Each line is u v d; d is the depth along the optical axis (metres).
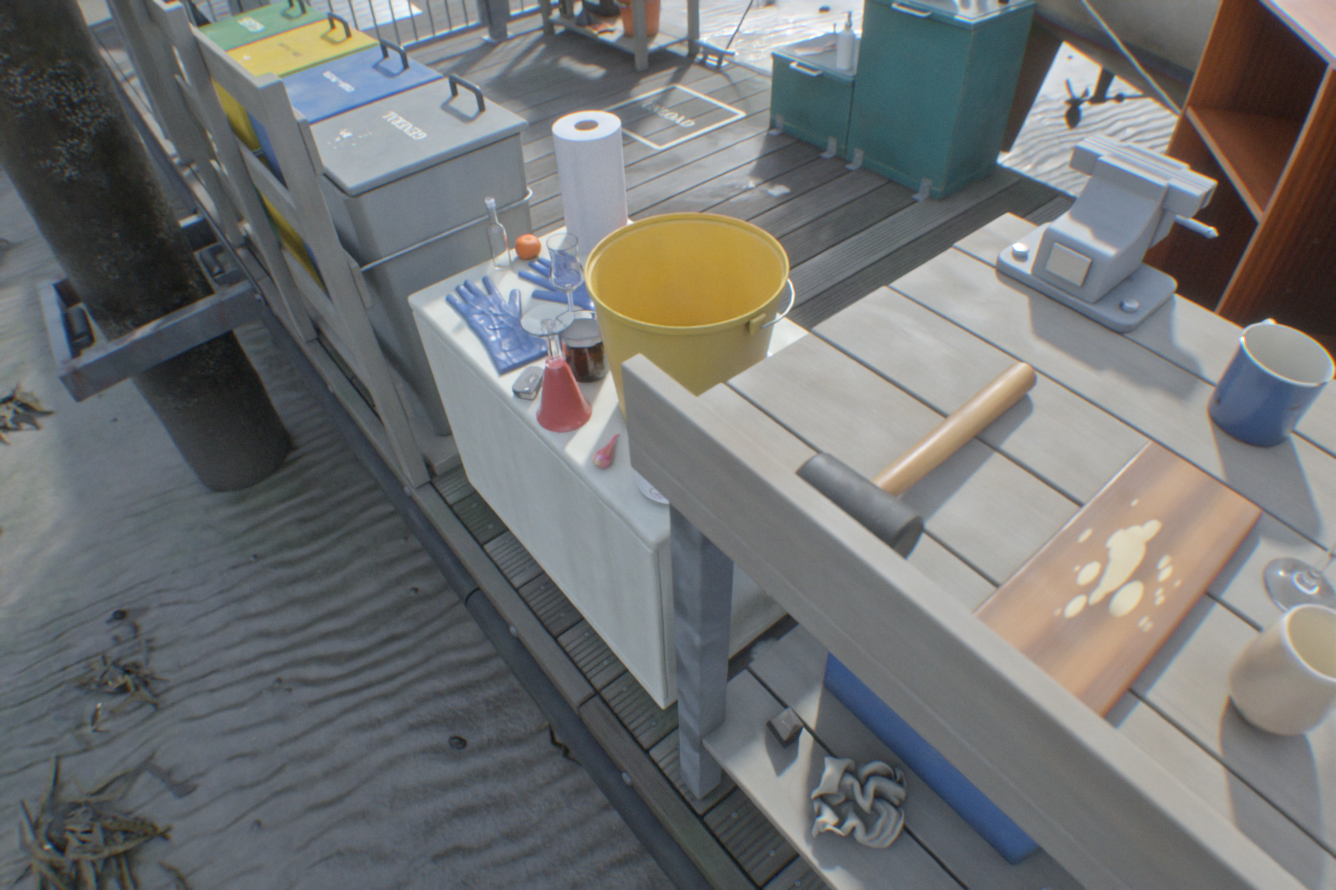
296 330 2.284
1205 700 0.498
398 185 1.409
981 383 0.726
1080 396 0.710
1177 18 2.423
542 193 2.761
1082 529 0.584
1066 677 0.503
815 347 0.777
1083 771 0.409
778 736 1.080
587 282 0.999
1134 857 0.405
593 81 3.461
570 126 1.376
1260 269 1.251
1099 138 0.802
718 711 1.079
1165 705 0.498
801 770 1.064
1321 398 0.686
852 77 2.612
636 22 3.351
